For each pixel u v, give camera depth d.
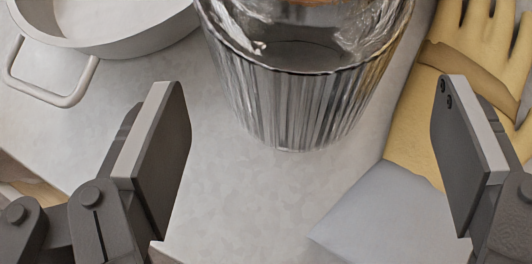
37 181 0.888
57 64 0.312
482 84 0.255
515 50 0.263
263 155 0.279
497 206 0.062
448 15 0.273
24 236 0.068
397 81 0.289
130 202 0.080
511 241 0.056
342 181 0.270
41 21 0.289
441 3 0.280
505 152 0.078
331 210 0.248
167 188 0.098
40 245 0.071
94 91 0.302
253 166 0.277
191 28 0.299
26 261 0.066
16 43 0.254
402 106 0.262
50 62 0.314
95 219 0.070
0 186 0.972
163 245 0.264
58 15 0.324
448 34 0.271
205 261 0.259
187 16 0.272
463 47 0.268
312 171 0.273
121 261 0.057
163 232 0.093
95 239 0.067
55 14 0.324
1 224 0.070
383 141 0.276
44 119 0.298
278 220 0.265
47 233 0.074
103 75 0.305
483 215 0.072
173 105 0.104
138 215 0.083
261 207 0.268
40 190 0.944
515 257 0.053
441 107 0.098
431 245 0.224
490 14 0.304
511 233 0.057
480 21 0.271
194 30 0.312
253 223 0.265
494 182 0.071
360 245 0.230
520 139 0.247
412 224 0.232
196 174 0.277
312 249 0.258
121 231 0.068
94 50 0.273
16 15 0.257
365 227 0.235
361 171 0.271
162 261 1.087
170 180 0.100
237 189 0.273
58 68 0.311
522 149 0.243
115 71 0.306
